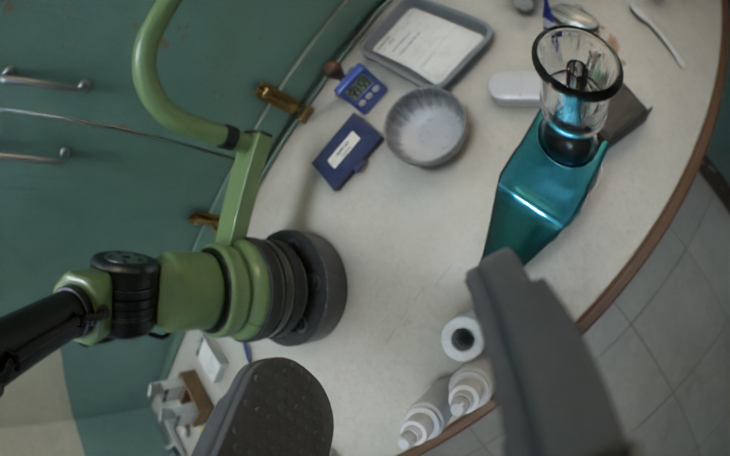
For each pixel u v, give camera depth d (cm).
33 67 16.1
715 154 30.8
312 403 9.0
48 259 35.3
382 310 38.9
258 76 38.4
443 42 31.4
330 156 42.8
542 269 26.7
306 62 40.0
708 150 33.8
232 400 7.2
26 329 11.6
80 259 40.4
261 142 33.6
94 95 25.2
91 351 60.9
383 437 38.1
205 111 38.0
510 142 28.3
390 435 37.5
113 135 31.2
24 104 18.4
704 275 47.6
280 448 7.2
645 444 57.4
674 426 49.1
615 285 21.3
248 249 34.5
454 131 31.9
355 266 41.6
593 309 22.9
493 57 28.1
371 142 38.4
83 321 16.9
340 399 42.9
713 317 43.0
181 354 77.5
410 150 35.3
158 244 50.6
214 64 33.0
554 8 19.8
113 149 32.7
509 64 27.0
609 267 21.8
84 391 68.8
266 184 53.8
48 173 27.3
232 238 35.6
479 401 20.6
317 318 39.7
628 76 17.0
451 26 30.3
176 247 54.0
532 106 25.7
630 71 16.6
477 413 30.4
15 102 17.1
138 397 91.8
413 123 35.0
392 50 36.4
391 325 38.1
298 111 45.8
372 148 38.6
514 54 26.3
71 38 17.4
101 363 66.5
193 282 28.2
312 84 44.9
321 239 43.5
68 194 31.8
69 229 35.4
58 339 14.6
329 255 41.1
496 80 26.4
